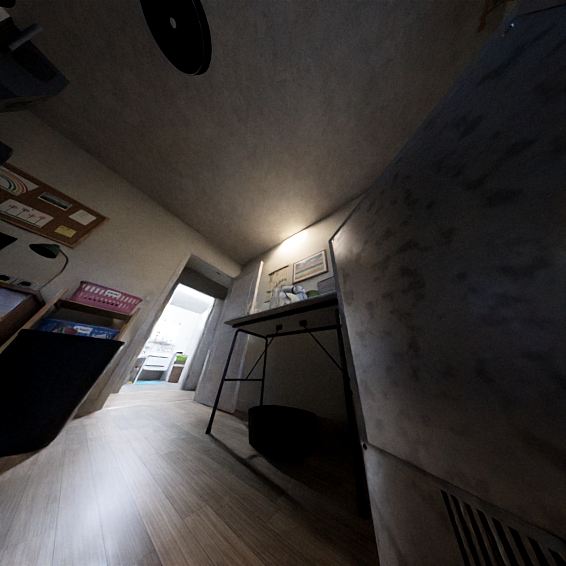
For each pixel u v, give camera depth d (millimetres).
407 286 256
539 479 121
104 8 964
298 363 1334
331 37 1014
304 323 1113
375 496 226
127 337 1500
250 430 812
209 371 1890
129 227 1756
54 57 1127
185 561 296
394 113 1291
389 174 358
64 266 1199
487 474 143
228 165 1670
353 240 430
